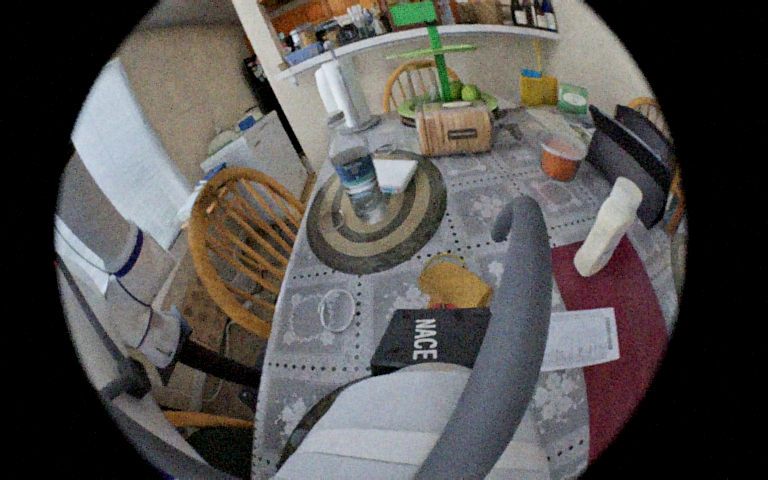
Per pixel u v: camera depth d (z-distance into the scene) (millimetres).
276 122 1831
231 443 244
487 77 1028
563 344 176
